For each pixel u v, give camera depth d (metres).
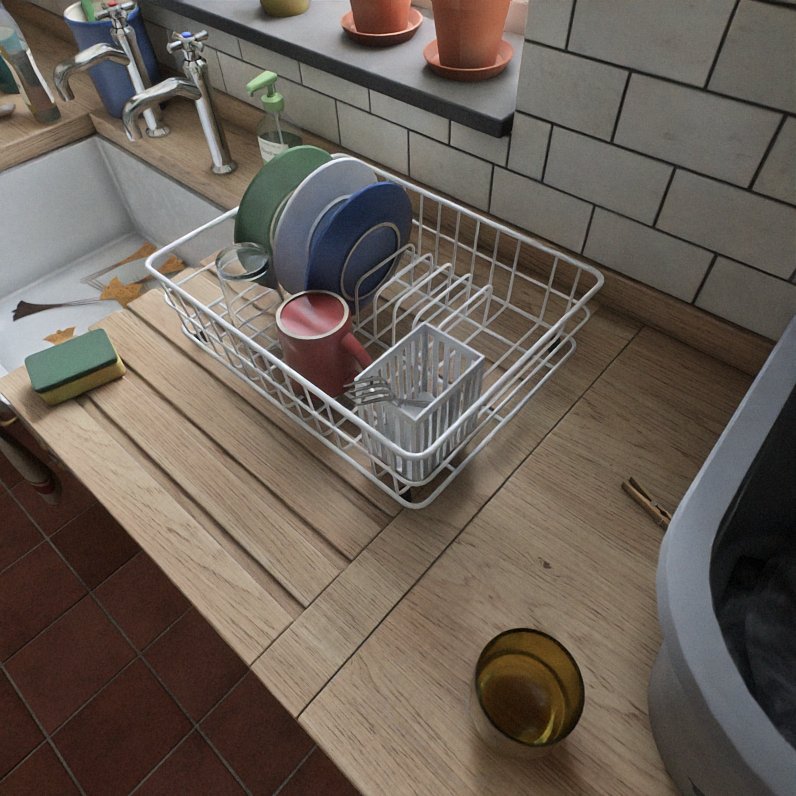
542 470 0.616
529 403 0.672
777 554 0.498
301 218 0.637
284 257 0.657
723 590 0.528
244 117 1.073
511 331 0.746
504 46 0.792
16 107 1.177
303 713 0.478
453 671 0.494
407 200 0.673
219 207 1.015
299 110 0.965
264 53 0.938
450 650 0.505
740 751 0.224
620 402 0.670
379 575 0.548
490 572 0.547
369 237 0.641
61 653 1.392
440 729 0.468
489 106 0.716
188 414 0.676
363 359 0.607
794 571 0.484
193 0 0.975
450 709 0.476
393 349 0.548
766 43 0.497
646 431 0.643
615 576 0.542
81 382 0.688
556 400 0.674
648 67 0.568
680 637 0.250
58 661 1.381
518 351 0.724
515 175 0.750
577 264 0.635
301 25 0.896
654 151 0.613
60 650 1.397
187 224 1.138
